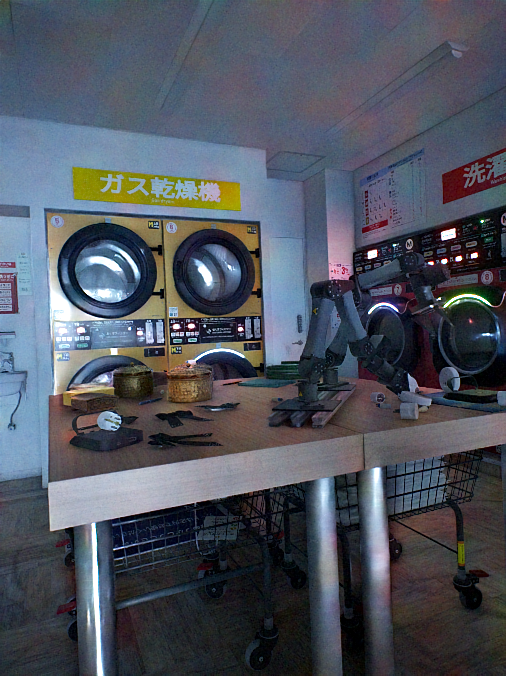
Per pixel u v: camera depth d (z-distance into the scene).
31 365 3.607
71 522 0.931
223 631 1.660
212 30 2.311
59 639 1.658
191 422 1.457
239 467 1.075
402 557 2.129
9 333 3.475
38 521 2.723
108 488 0.959
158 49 2.563
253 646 1.457
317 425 1.302
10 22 2.307
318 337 1.488
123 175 3.541
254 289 3.982
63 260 3.373
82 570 0.991
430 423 1.306
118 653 1.572
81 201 3.426
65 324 3.377
